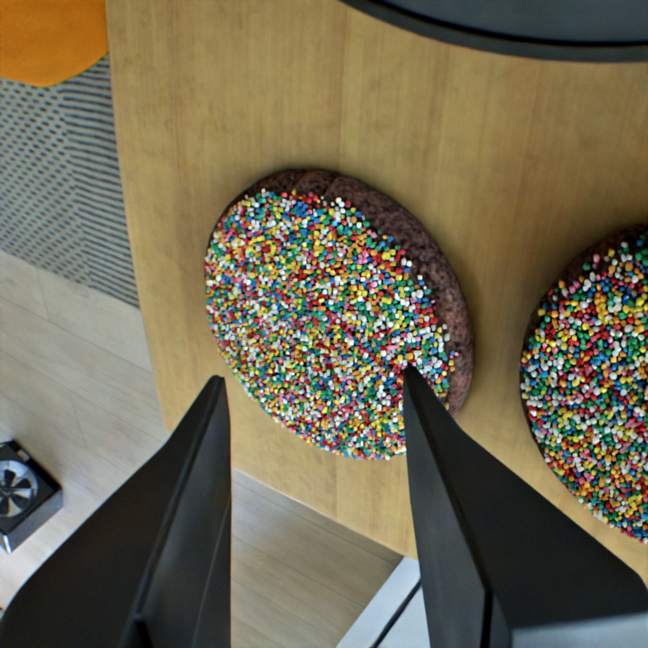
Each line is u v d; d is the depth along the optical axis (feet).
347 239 0.524
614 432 0.515
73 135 4.139
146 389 5.549
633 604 0.290
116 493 0.334
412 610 3.579
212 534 0.402
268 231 0.554
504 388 0.591
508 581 0.299
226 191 0.599
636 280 0.436
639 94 0.399
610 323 0.464
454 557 0.352
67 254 4.958
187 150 0.589
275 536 5.933
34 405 6.912
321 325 0.586
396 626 3.489
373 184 0.527
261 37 0.486
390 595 3.578
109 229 4.538
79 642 0.249
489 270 0.528
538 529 0.331
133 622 0.266
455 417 0.622
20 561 11.146
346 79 0.480
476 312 0.557
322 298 0.572
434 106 0.465
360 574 5.647
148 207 0.657
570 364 0.500
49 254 5.082
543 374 0.512
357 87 0.481
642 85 0.395
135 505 0.327
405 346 0.561
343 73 0.478
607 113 0.416
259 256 0.576
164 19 0.510
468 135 0.468
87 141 4.112
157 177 0.627
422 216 0.526
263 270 0.579
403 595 3.609
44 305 5.608
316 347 0.606
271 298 0.597
